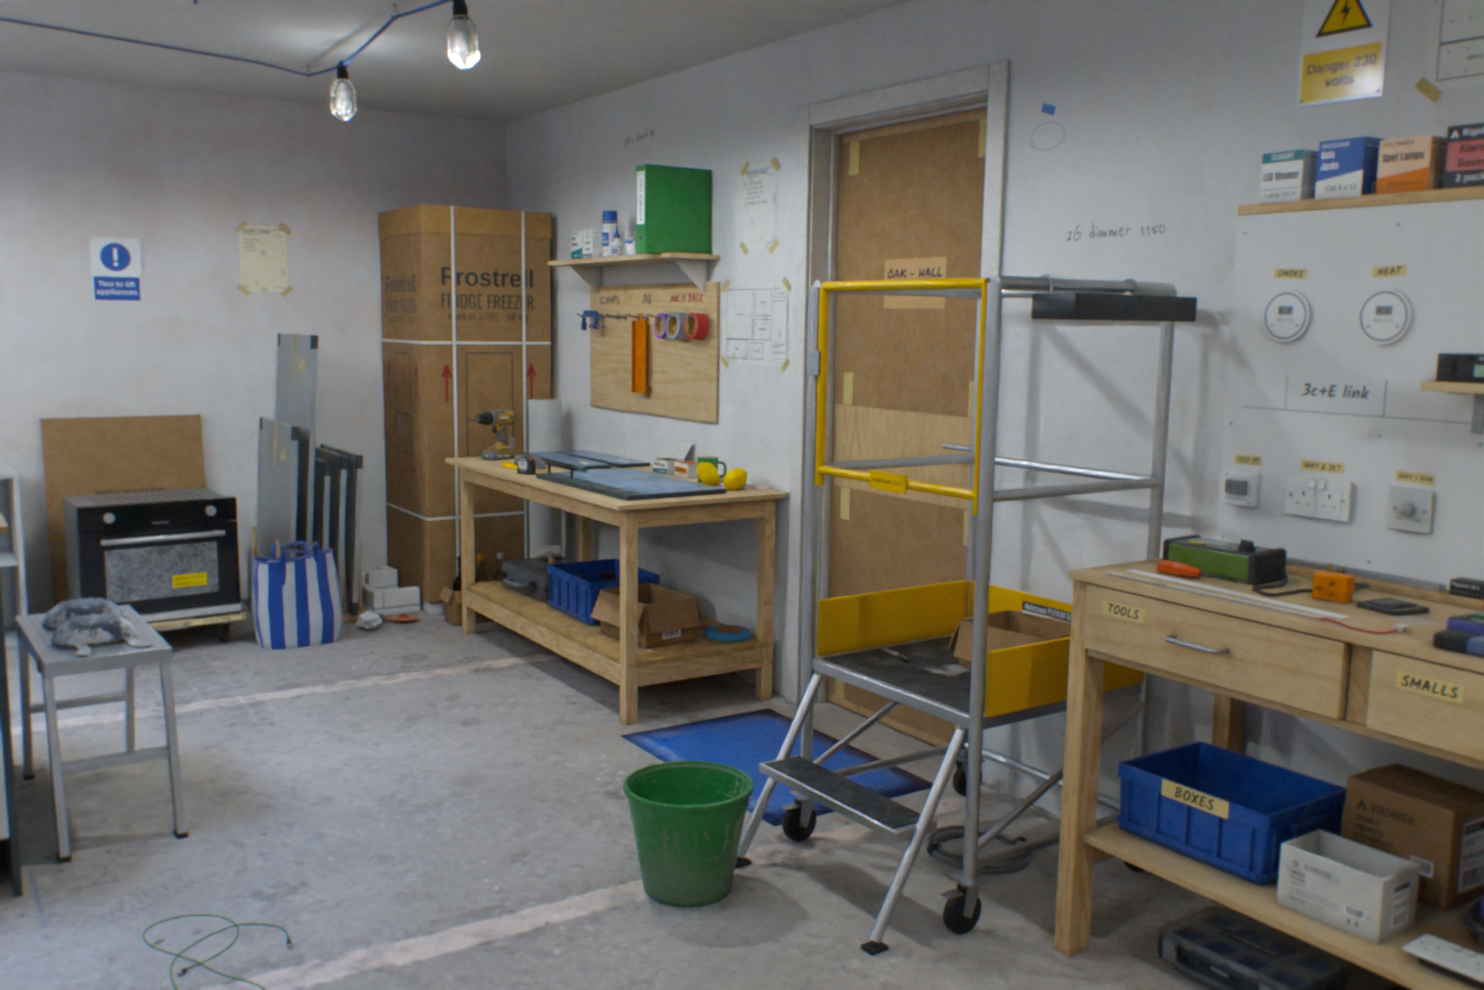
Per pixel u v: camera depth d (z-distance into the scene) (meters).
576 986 2.660
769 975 2.717
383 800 3.665
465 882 3.141
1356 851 2.451
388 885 3.118
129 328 5.641
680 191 4.813
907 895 3.108
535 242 5.962
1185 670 2.485
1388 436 2.587
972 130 3.856
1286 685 2.303
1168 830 2.707
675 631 4.612
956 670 3.252
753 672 4.879
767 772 3.234
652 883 3.039
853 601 3.423
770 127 4.548
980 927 2.948
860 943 2.863
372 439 6.297
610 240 5.347
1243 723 3.057
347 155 6.056
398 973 2.701
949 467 4.045
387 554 6.413
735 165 4.750
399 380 6.047
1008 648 2.891
